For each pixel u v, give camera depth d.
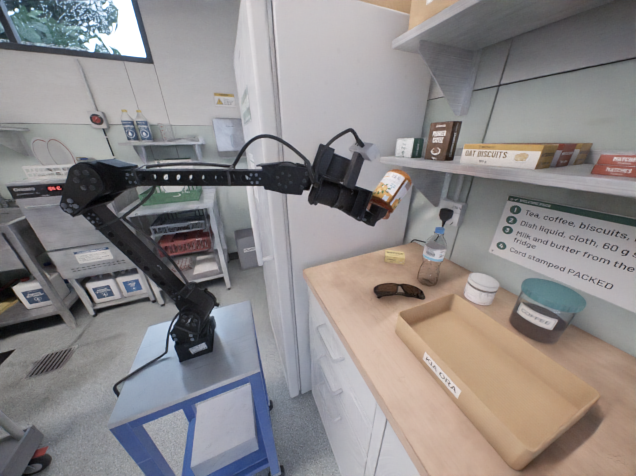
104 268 1.624
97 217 0.467
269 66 0.556
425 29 0.519
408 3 0.676
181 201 1.698
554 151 0.405
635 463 0.314
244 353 0.631
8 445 0.863
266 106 0.587
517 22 0.488
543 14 0.457
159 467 0.591
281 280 0.826
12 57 1.422
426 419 0.366
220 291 2.034
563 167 0.426
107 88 1.645
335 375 0.698
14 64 1.435
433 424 0.359
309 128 0.654
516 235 0.623
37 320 1.727
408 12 0.686
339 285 0.706
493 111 0.631
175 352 0.637
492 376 0.428
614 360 0.458
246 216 2.448
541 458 0.320
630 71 0.414
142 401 0.517
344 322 0.563
